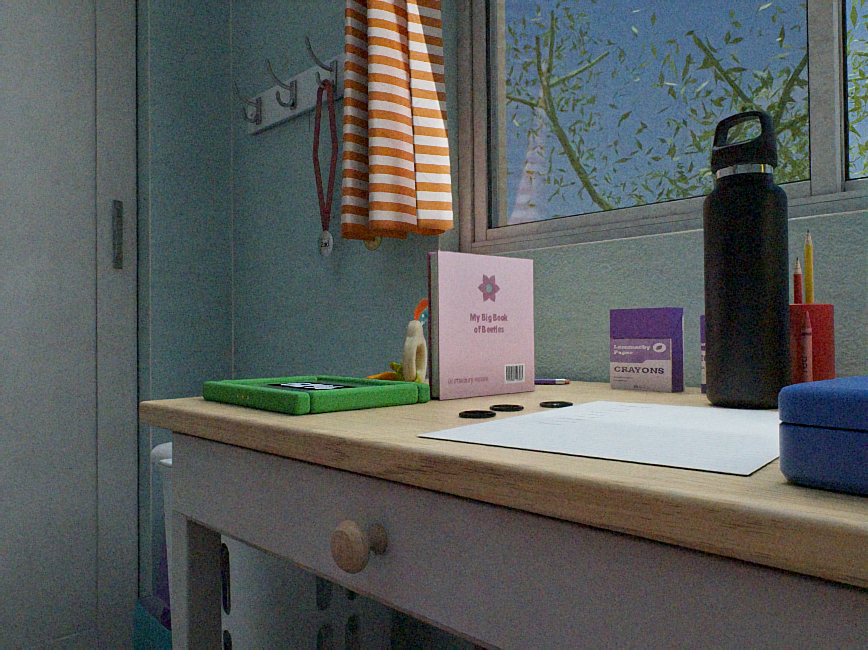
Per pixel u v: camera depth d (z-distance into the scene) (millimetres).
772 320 606
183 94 1653
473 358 747
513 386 788
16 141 1467
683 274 880
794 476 310
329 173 1367
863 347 735
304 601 1003
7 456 1444
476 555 404
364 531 446
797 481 310
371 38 1106
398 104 1126
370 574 475
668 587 317
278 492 561
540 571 370
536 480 357
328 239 1366
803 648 276
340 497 500
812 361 654
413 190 1154
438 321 715
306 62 1500
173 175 1632
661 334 786
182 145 1649
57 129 1523
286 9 1559
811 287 689
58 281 1519
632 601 331
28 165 1482
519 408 613
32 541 1474
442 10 1219
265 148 1623
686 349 876
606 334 960
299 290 1517
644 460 370
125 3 1625
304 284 1503
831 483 297
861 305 736
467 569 409
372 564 473
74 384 1538
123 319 1608
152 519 1582
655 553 322
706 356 647
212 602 743
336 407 621
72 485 1532
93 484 1563
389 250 1297
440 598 425
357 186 1144
